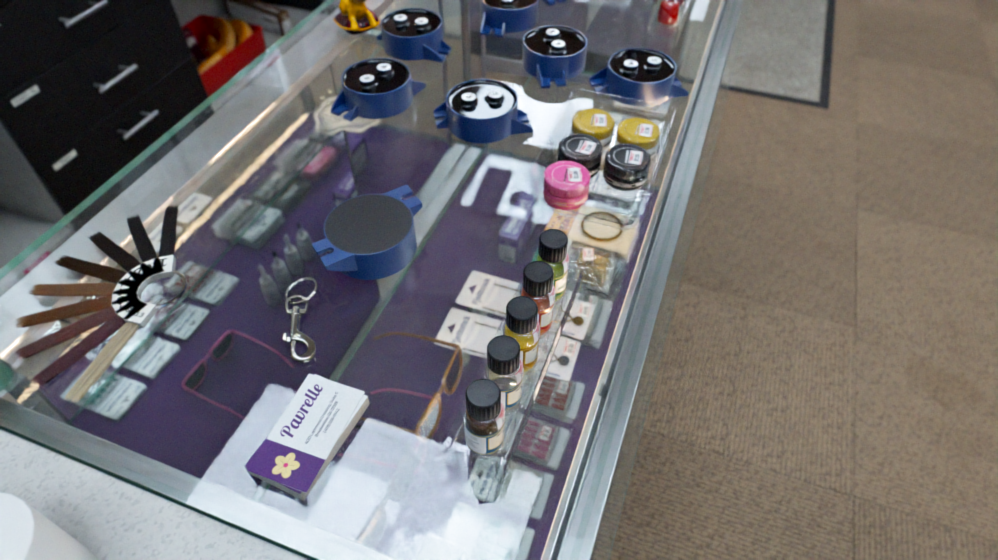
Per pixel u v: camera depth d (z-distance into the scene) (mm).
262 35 2421
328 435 492
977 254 1909
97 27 1714
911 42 2743
